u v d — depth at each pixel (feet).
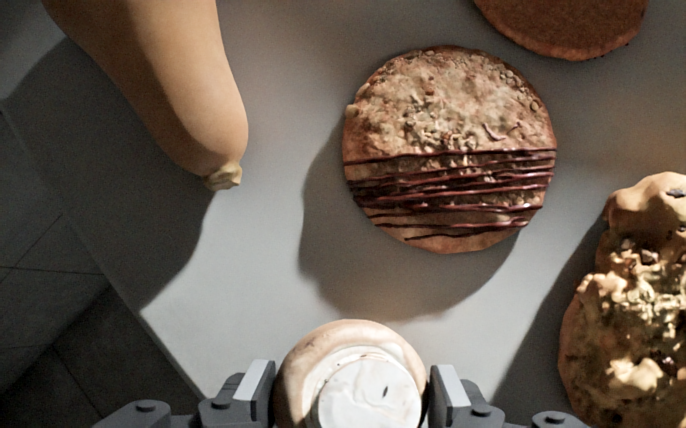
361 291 0.650
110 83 0.728
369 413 0.511
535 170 0.612
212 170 0.627
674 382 0.491
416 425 0.512
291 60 0.700
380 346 0.558
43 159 0.726
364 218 0.661
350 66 0.690
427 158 0.619
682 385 0.484
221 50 0.634
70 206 0.710
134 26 0.563
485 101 0.620
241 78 0.705
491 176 0.610
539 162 0.611
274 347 0.653
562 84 0.655
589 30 0.617
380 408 0.514
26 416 3.091
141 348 3.061
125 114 0.718
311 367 0.539
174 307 0.674
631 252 0.543
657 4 0.654
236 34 0.715
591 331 0.544
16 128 0.742
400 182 0.621
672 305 0.504
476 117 0.616
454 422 0.436
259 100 0.697
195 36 0.594
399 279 0.647
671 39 0.645
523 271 0.631
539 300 0.624
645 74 0.644
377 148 0.630
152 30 0.568
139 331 3.076
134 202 0.699
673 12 0.650
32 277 2.366
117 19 0.559
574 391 0.551
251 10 0.717
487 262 0.638
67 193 0.714
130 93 0.599
